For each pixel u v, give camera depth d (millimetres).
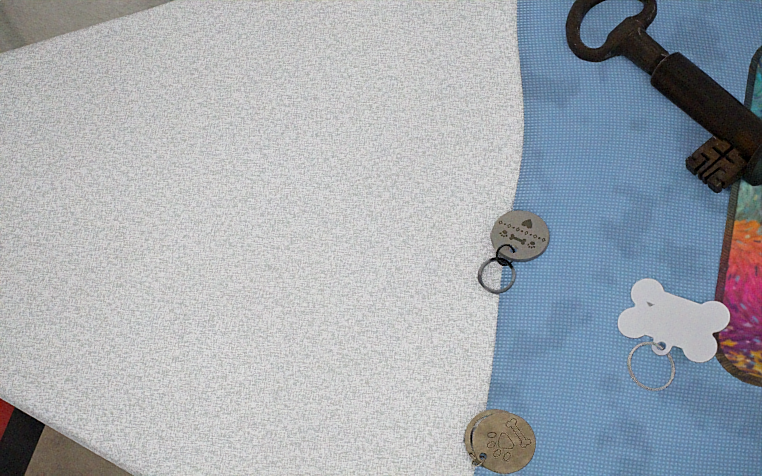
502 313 620
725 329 603
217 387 620
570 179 649
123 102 700
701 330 598
